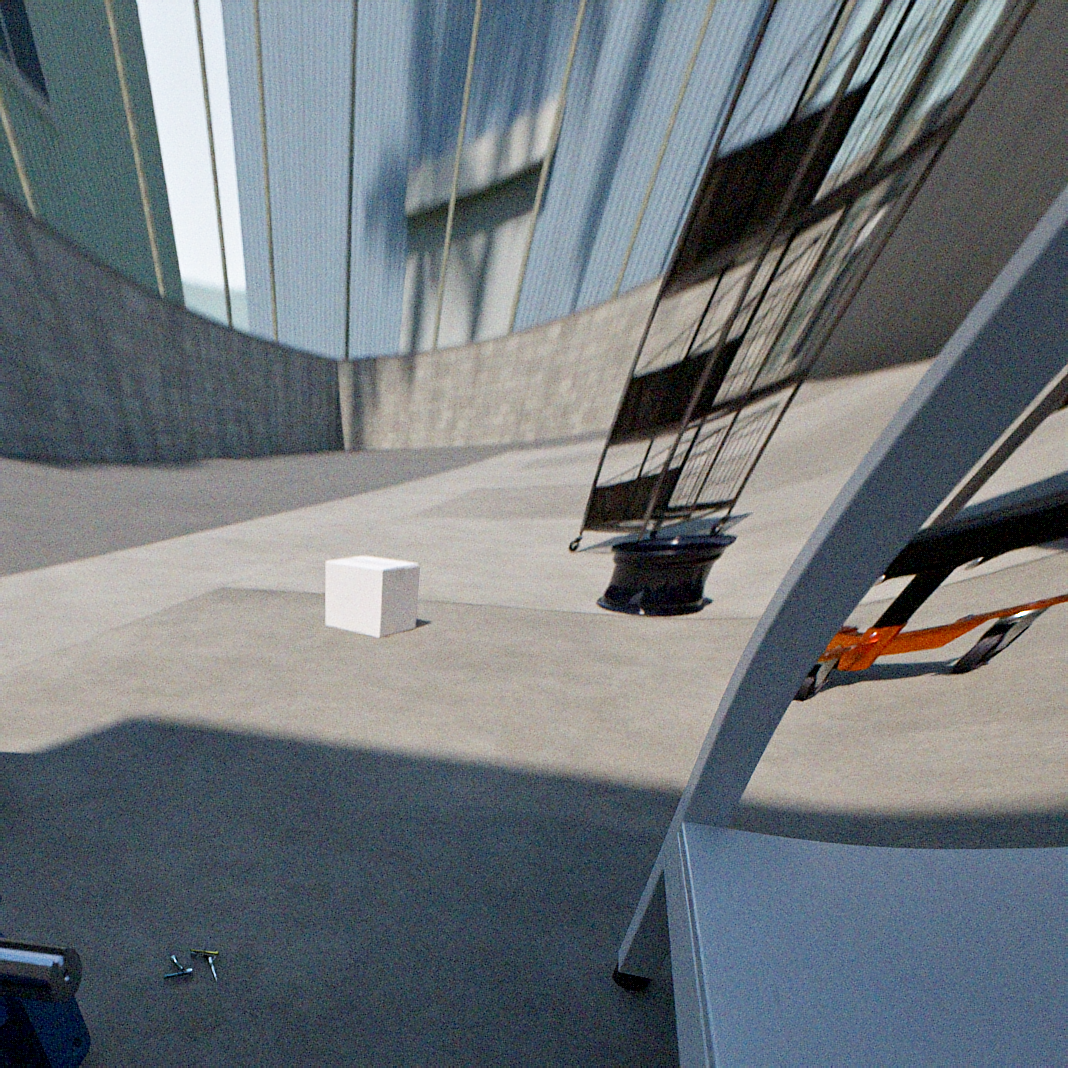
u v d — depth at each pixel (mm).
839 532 488
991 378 460
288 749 1398
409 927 898
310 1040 731
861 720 1493
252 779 1280
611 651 2028
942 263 9521
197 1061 707
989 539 1493
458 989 797
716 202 3237
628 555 2366
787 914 515
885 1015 426
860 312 11822
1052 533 1458
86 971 827
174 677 1810
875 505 481
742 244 3072
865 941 487
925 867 564
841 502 495
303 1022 753
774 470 5561
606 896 954
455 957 846
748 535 3650
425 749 1394
